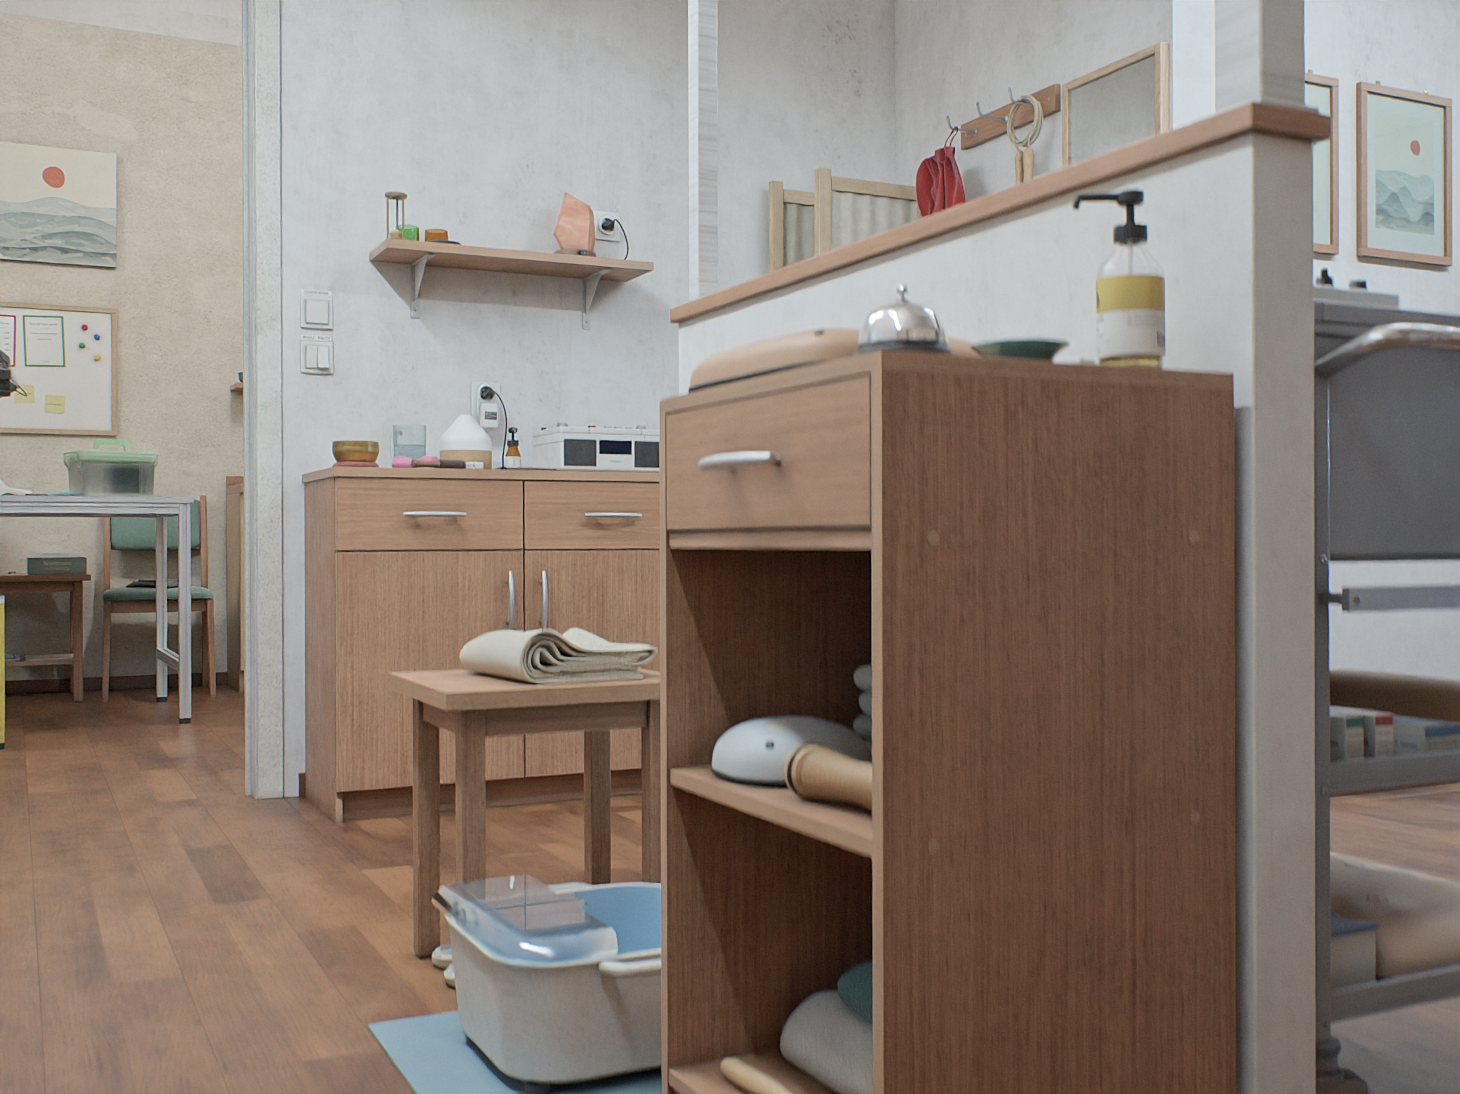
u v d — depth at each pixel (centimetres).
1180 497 131.7
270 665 365.7
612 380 408.1
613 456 373.8
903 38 445.0
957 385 120.9
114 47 640.4
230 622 649.3
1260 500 135.4
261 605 364.8
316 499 354.3
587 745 238.4
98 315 636.6
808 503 128.4
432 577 343.1
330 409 373.6
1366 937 152.8
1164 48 342.1
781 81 431.9
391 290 380.6
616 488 363.7
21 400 623.1
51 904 259.7
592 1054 168.3
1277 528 136.3
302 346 369.8
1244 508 136.0
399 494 339.6
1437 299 382.5
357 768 335.4
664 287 415.1
